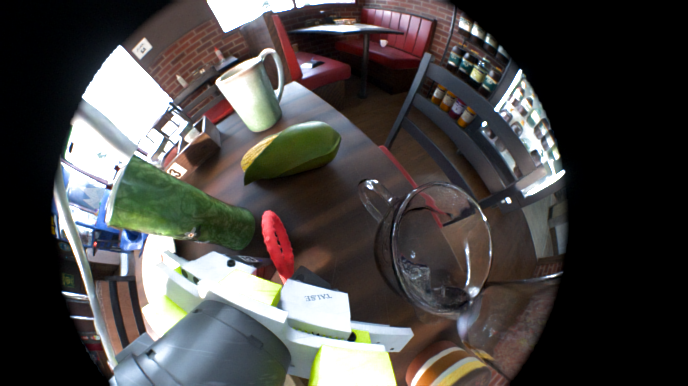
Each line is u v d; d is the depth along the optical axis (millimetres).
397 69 845
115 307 189
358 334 58
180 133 187
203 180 236
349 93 1262
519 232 502
